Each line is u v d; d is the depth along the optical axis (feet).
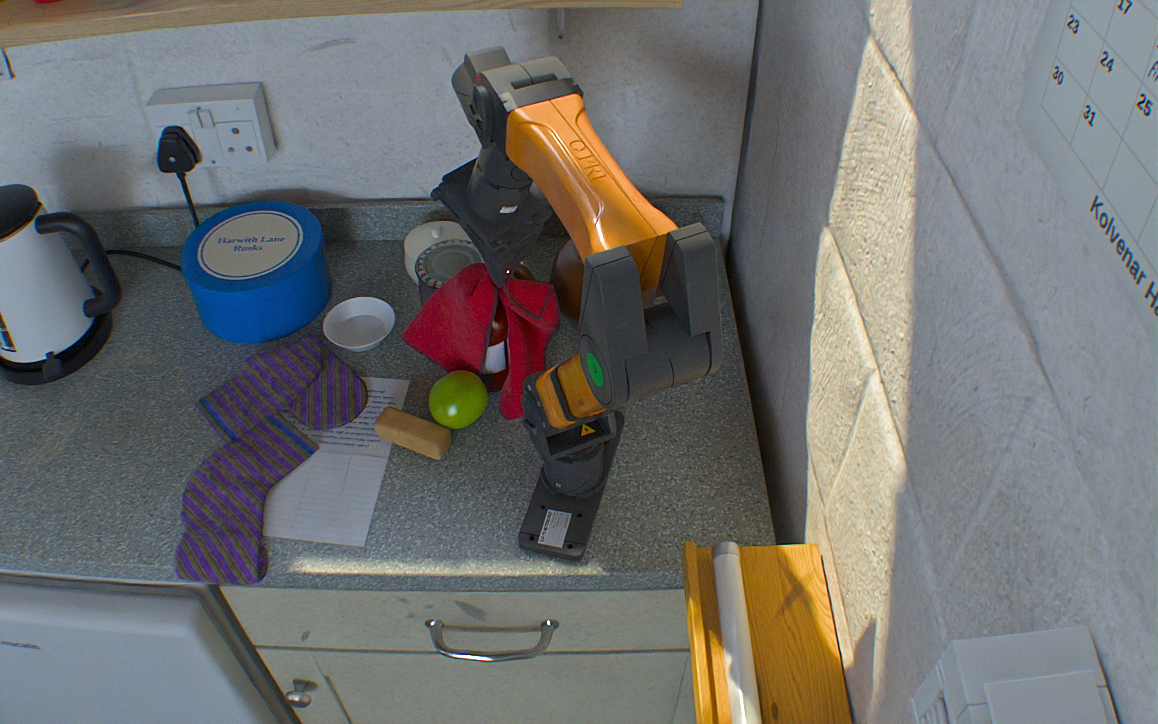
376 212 4.184
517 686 3.776
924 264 2.010
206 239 3.840
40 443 3.409
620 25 3.661
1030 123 1.444
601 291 2.060
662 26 3.667
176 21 2.862
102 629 3.067
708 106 3.921
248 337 3.785
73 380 3.654
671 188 4.234
